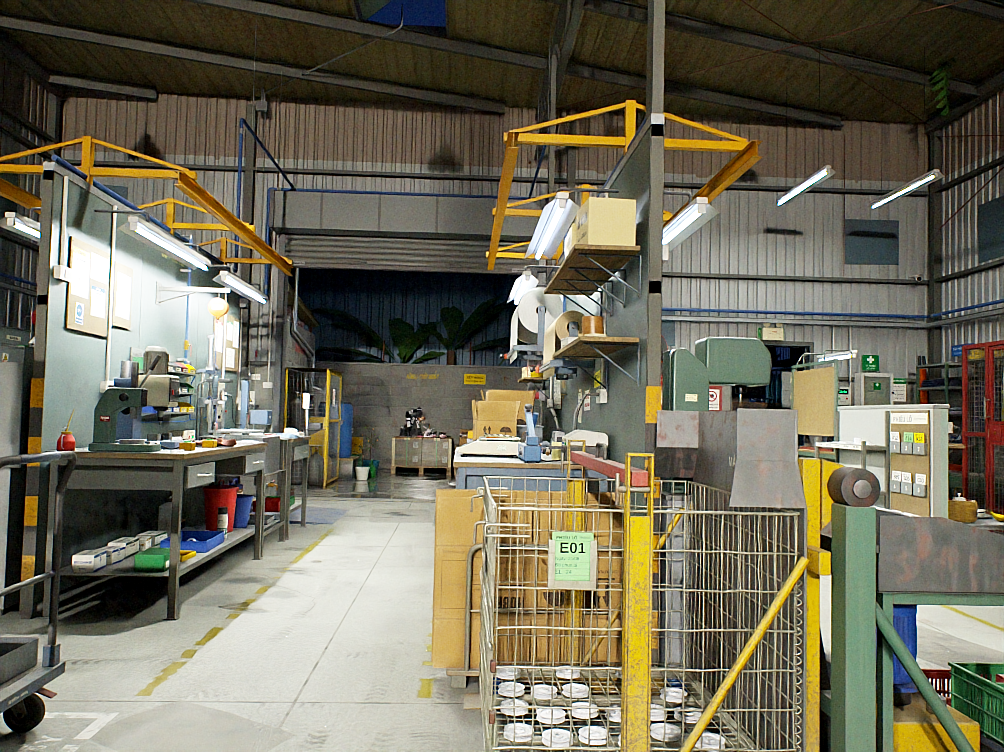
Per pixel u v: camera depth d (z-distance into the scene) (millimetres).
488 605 2285
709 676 2746
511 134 3590
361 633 3787
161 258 5434
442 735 2608
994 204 8994
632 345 3250
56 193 4032
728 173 3983
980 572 2085
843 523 1977
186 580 4865
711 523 2765
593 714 2431
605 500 3178
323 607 4273
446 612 3104
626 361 3522
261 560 5568
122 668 3203
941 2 7227
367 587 4787
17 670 2489
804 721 1999
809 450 6796
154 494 5419
